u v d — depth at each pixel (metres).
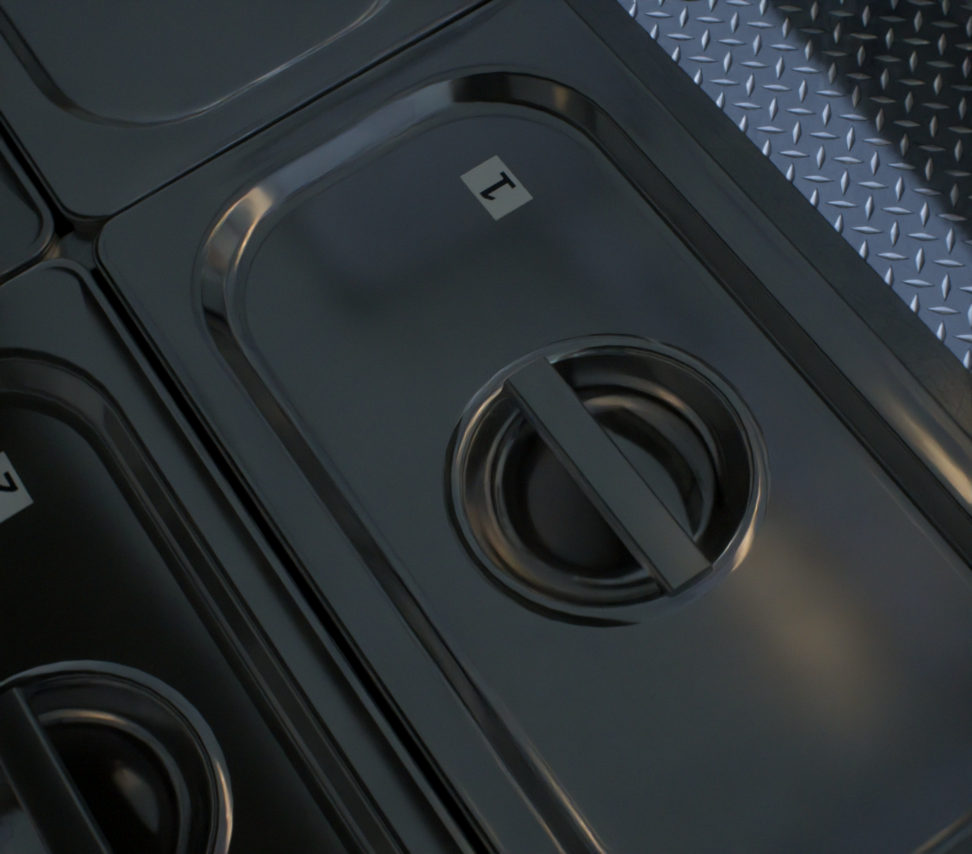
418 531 0.512
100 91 0.599
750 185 0.556
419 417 0.529
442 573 0.505
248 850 0.473
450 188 0.567
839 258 0.540
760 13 1.774
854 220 1.650
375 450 0.526
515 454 0.540
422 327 0.544
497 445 0.535
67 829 0.477
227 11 0.610
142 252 0.557
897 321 0.528
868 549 0.497
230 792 0.481
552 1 0.589
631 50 0.585
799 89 1.726
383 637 0.490
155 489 0.521
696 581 0.496
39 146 0.581
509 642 0.494
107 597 0.511
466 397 0.531
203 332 0.541
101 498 0.527
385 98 0.577
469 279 0.550
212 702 0.494
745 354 0.529
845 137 1.694
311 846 0.472
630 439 0.542
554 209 0.559
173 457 0.522
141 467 0.524
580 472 0.512
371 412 0.532
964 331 1.585
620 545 0.528
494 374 0.534
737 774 0.470
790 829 0.462
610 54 0.576
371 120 0.574
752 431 0.516
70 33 0.613
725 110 1.722
